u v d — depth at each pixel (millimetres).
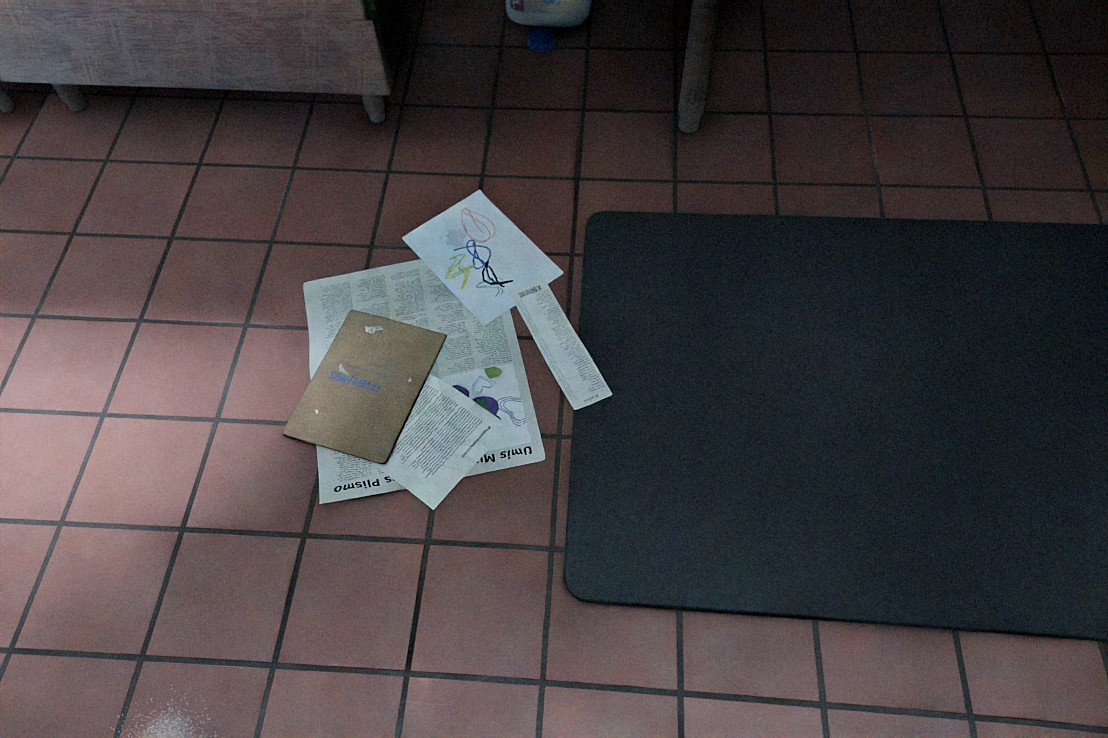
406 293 1288
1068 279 1250
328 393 1197
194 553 1089
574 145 1436
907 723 960
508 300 1274
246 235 1357
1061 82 1469
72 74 1381
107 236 1364
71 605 1060
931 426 1136
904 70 1499
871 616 1012
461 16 1616
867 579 1034
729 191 1372
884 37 1544
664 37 1567
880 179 1373
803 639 1009
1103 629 998
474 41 1579
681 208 1357
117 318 1281
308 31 1277
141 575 1077
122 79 1381
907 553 1049
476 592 1049
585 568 1051
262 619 1043
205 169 1433
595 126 1457
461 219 1360
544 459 1138
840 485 1097
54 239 1364
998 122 1427
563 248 1324
